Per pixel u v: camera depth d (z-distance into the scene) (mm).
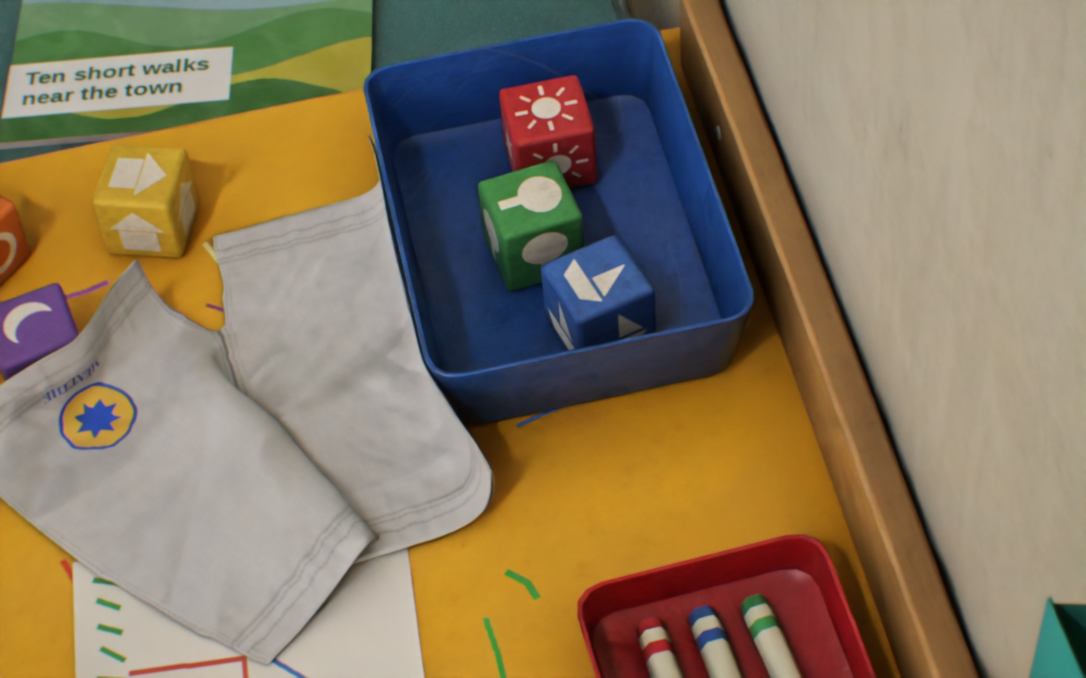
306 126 1154
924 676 886
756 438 1015
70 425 1037
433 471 1010
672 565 946
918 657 890
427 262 1087
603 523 991
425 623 964
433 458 1015
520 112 1089
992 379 783
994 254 750
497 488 1006
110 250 1102
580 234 1055
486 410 1015
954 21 740
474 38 1266
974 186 757
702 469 1006
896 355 917
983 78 721
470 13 1280
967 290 792
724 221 1031
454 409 1018
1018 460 771
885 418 959
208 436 1008
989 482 813
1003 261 742
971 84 736
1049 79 657
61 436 1034
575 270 1025
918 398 895
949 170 784
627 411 1028
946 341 835
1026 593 792
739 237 1090
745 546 950
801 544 953
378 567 982
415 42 1267
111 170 1087
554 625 959
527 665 948
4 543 1001
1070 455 710
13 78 1262
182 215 1094
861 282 952
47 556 995
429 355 997
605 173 1117
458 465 1005
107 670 956
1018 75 685
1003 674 845
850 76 897
